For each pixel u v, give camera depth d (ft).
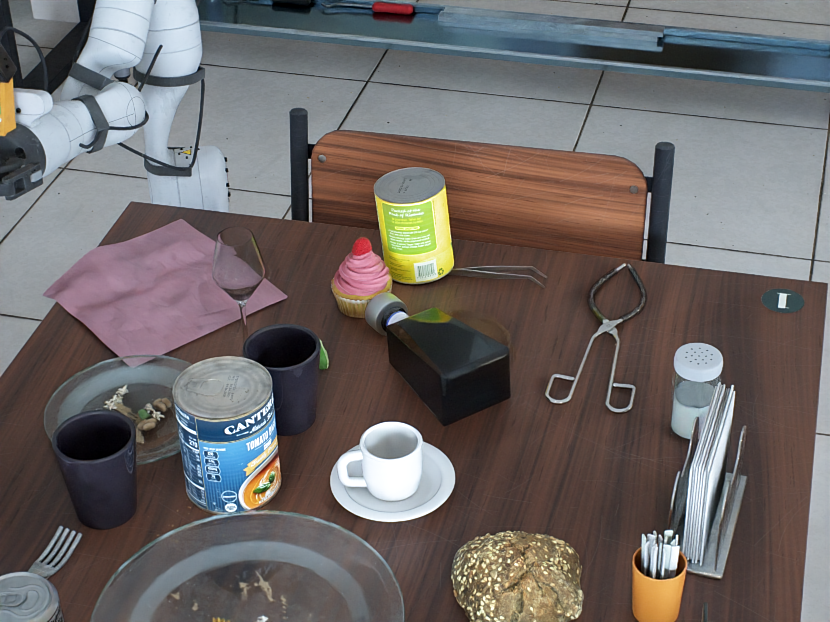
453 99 12.032
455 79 12.290
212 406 4.635
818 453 8.692
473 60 12.540
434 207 5.589
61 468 4.633
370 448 4.839
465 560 4.476
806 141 11.404
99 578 4.591
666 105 11.880
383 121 11.784
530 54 11.705
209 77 12.412
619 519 4.738
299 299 5.688
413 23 12.310
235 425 4.603
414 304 5.647
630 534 4.686
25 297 10.063
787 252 10.271
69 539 4.679
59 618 4.147
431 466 4.910
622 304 5.617
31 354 5.462
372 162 6.188
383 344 5.461
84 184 11.158
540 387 5.252
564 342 5.447
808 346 5.397
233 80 12.362
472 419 5.128
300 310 5.633
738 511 4.733
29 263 10.373
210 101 12.096
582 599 4.446
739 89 12.054
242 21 12.409
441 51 11.874
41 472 4.969
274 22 12.382
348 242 5.978
